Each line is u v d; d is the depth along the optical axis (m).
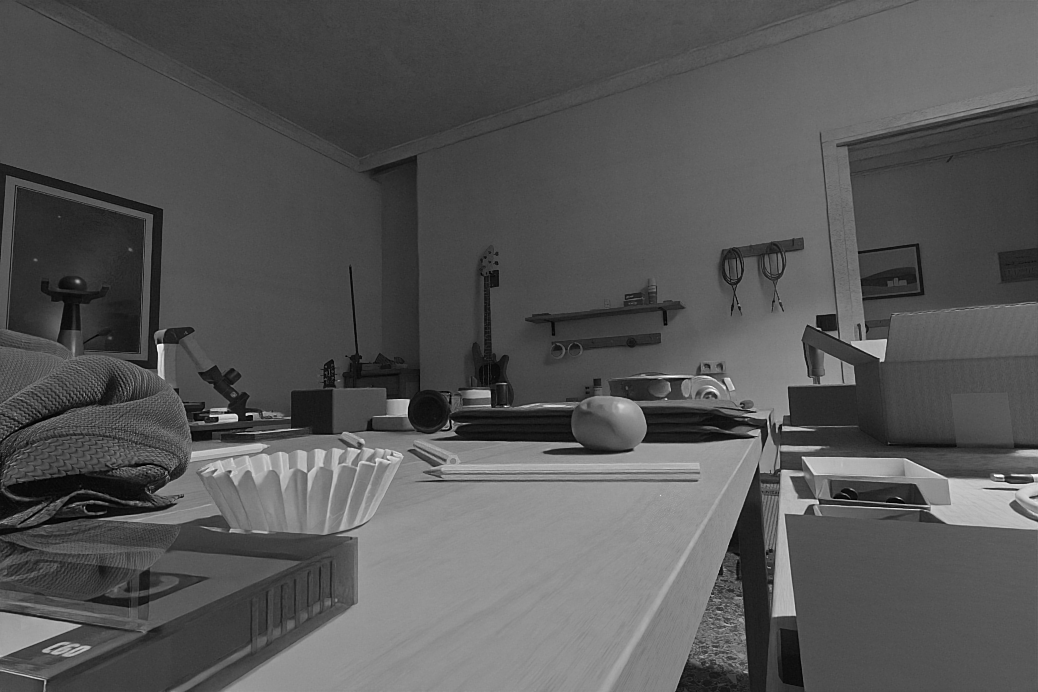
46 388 0.259
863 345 0.865
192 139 3.034
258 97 3.287
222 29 2.680
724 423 0.674
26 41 2.379
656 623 0.129
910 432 0.586
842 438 0.702
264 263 3.400
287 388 3.487
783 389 2.684
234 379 2.424
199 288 3.006
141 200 2.764
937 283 4.026
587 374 3.194
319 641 0.117
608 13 2.656
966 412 0.564
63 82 2.494
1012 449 0.538
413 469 0.392
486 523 0.219
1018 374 0.546
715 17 2.710
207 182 3.096
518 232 3.498
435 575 0.157
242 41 2.774
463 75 3.130
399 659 0.107
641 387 0.831
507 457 0.448
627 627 0.119
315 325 3.735
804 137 2.722
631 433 0.446
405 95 3.317
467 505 0.256
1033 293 3.760
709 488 0.280
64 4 2.462
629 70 3.124
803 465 0.520
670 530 0.199
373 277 4.308
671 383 0.827
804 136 2.722
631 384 0.840
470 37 2.800
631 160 3.159
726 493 0.280
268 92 3.238
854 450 0.572
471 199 3.700
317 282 3.780
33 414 0.254
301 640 0.117
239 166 3.291
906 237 4.140
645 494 0.269
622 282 3.131
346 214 4.087
